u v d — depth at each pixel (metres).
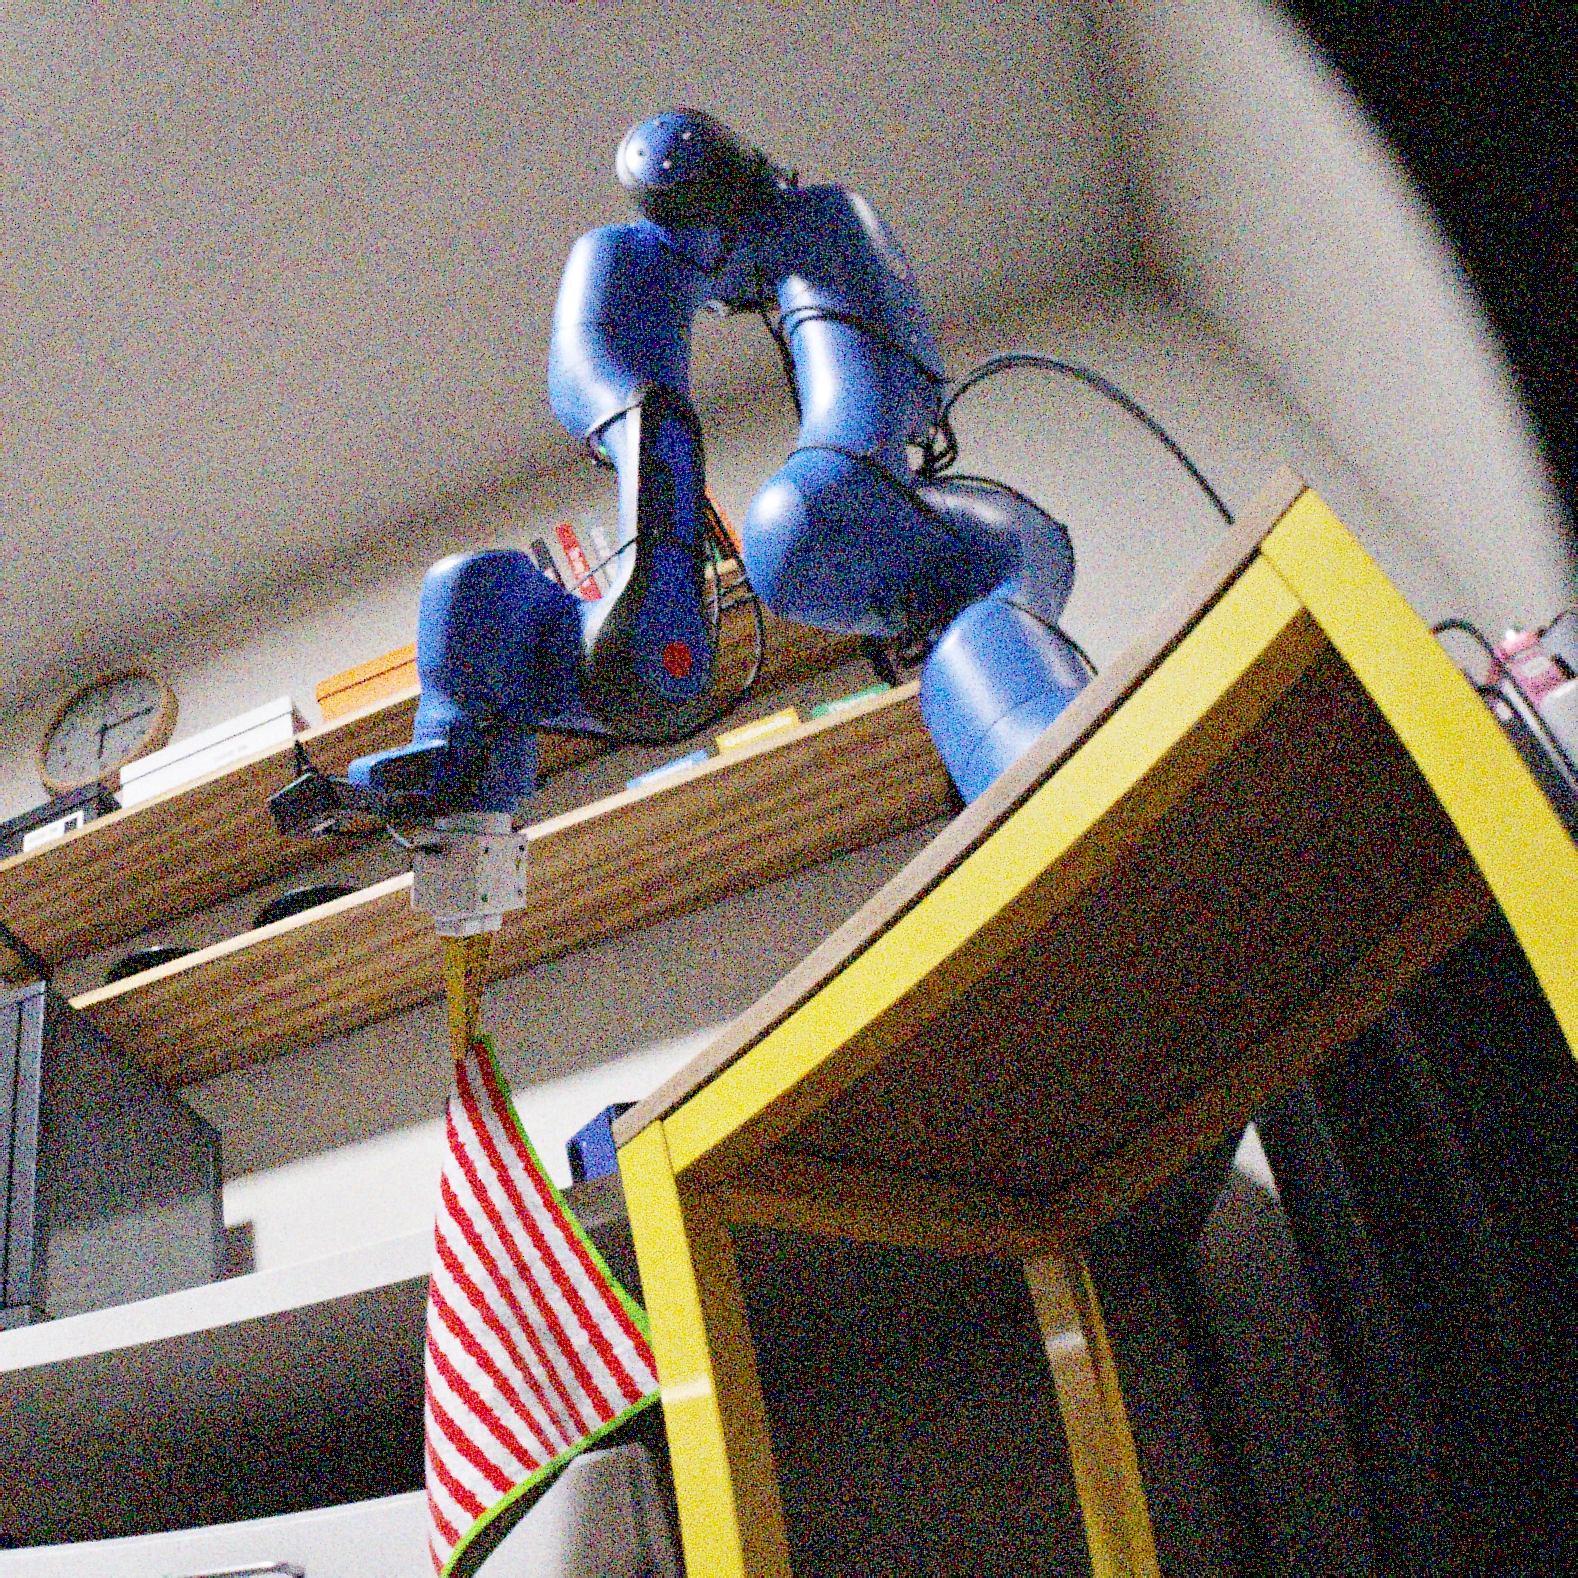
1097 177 1.623
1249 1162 1.047
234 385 2.141
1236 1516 0.821
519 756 0.876
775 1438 1.222
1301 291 1.231
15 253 1.923
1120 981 0.524
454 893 0.887
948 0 1.421
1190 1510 0.904
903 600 0.701
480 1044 0.930
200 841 1.991
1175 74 1.232
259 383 2.138
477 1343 0.770
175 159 1.798
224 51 1.646
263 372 2.121
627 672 0.801
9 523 2.360
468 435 2.220
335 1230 1.669
